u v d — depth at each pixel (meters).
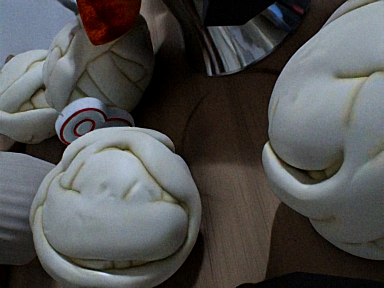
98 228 0.174
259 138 0.222
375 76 0.100
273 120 0.134
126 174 0.181
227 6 0.067
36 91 0.352
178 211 0.188
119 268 0.184
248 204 0.209
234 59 0.251
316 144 0.111
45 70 0.295
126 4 0.218
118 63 0.273
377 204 0.096
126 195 0.178
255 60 0.245
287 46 0.236
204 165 0.245
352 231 0.108
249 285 0.160
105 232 0.173
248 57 0.246
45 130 0.359
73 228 0.178
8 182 0.270
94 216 0.175
